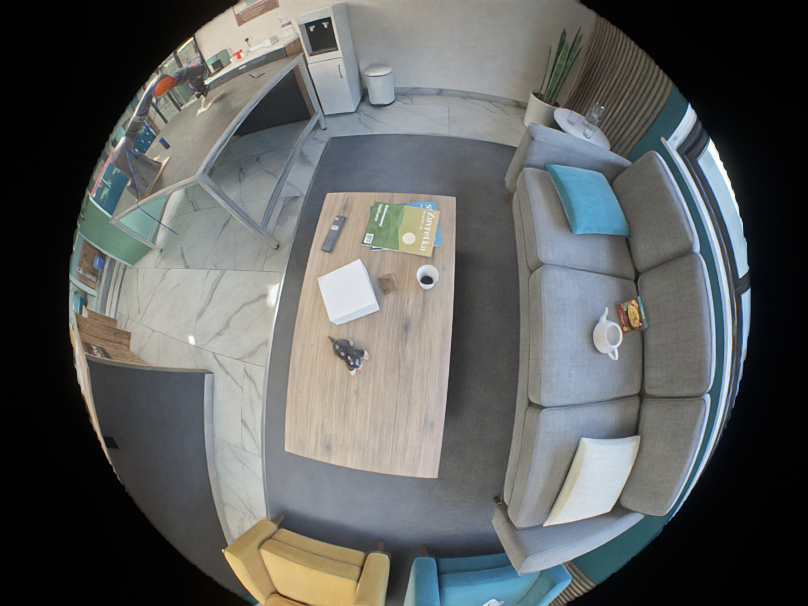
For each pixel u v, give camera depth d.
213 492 0.887
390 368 0.763
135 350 1.227
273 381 1.169
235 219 1.475
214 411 1.118
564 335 0.751
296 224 1.418
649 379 0.599
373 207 0.910
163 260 1.445
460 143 1.562
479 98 1.743
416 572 0.612
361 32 1.102
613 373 0.698
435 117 1.667
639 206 0.687
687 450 0.257
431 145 1.559
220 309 1.293
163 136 0.880
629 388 0.682
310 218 1.423
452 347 1.193
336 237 0.880
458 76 1.538
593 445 0.552
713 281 0.395
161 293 1.357
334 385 0.753
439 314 0.803
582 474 0.521
